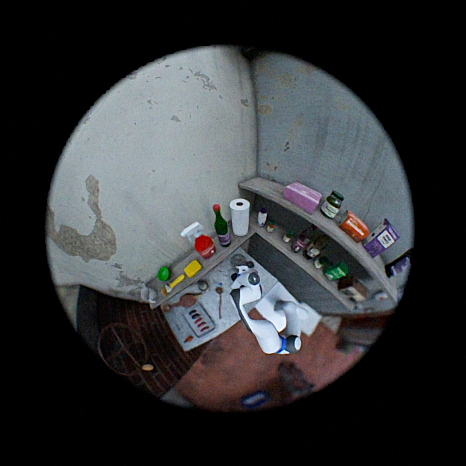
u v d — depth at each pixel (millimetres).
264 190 429
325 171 225
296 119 153
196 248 424
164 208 323
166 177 259
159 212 314
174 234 428
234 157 395
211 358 519
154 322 365
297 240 460
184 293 728
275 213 671
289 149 300
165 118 109
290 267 843
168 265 501
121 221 196
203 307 637
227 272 868
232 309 616
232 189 531
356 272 190
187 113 135
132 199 202
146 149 146
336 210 207
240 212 458
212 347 691
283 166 397
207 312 603
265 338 194
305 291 770
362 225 113
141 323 252
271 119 229
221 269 895
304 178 341
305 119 125
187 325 498
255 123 296
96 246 115
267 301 728
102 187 90
